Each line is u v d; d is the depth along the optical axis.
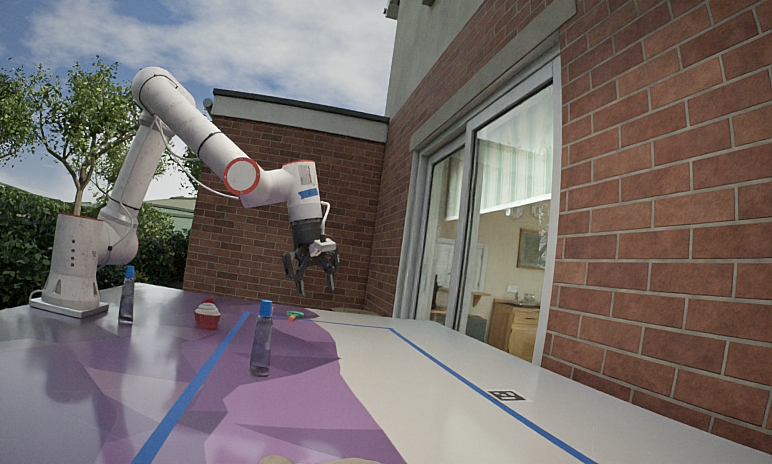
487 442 0.449
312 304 3.858
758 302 0.466
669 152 0.718
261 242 3.792
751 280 0.488
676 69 0.691
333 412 0.506
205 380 0.537
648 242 0.762
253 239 3.778
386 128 4.088
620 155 0.881
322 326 1.187
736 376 0.479
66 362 0.450
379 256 3.585
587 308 0.937
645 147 0.794
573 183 1.071
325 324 1.232
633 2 0.817
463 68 2.099
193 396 0.466
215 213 3.714
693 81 0.644
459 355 0.996
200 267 3.654
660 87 0.744
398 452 0.405
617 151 0.893
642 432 0.467
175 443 0.334
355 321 1.387
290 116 3.889
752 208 0.501
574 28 1.095
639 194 0.806
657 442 0.424
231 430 0.395
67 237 0.710
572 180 1.077
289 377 0.633
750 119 0.504
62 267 0.703
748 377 0.453
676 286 0.664
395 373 0.755
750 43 0.484
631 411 0.567
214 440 0.362
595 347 0.877
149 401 0.415
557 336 1.039
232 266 3.720
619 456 0.393
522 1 1.455
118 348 0.580
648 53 0.778
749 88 0.501
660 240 0.727
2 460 0.200
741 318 0.496
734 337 0.503
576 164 1.065
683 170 0.676
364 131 4.037
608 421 0.523
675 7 0.673
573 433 0.479
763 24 0.445
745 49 0.498
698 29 0.614
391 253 3.161
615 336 0.816
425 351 1.006
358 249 3.984
